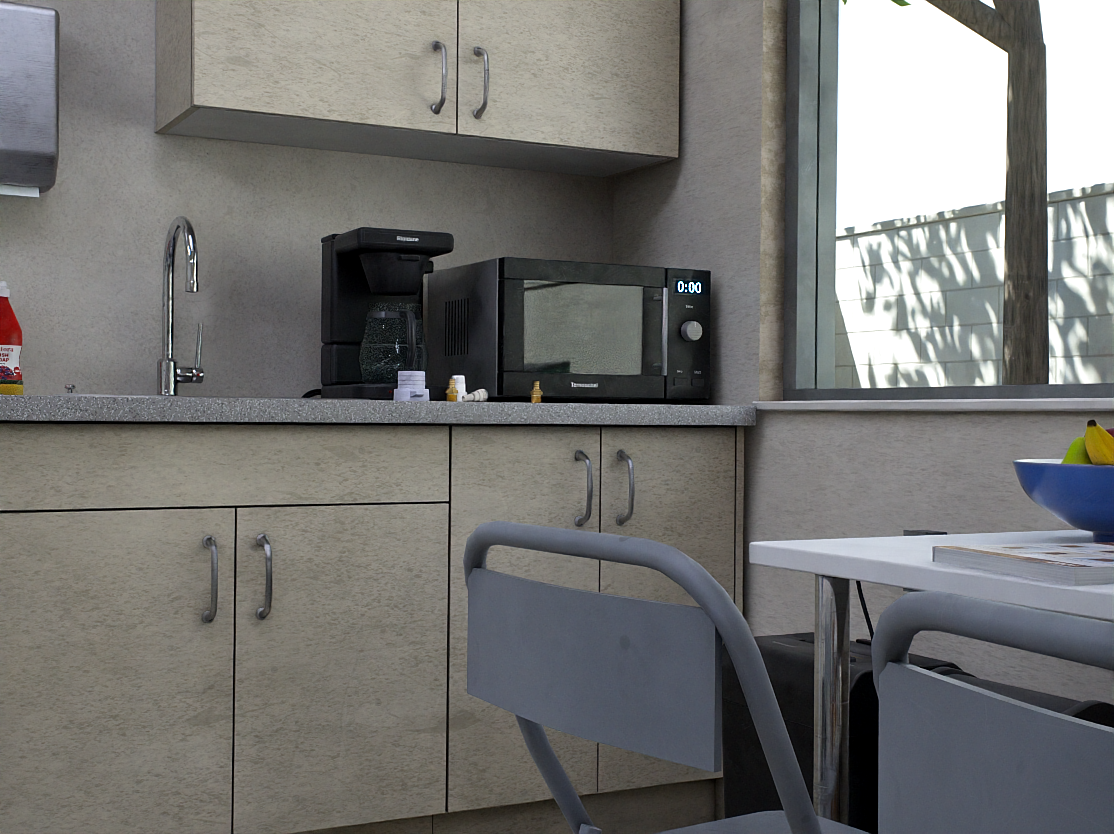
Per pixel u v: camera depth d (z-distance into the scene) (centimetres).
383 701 262.1
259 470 251.3
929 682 81.9
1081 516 167.5
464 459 269.4
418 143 307.7
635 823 294.6
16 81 275.7
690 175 322.1
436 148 313.2
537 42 305.8
